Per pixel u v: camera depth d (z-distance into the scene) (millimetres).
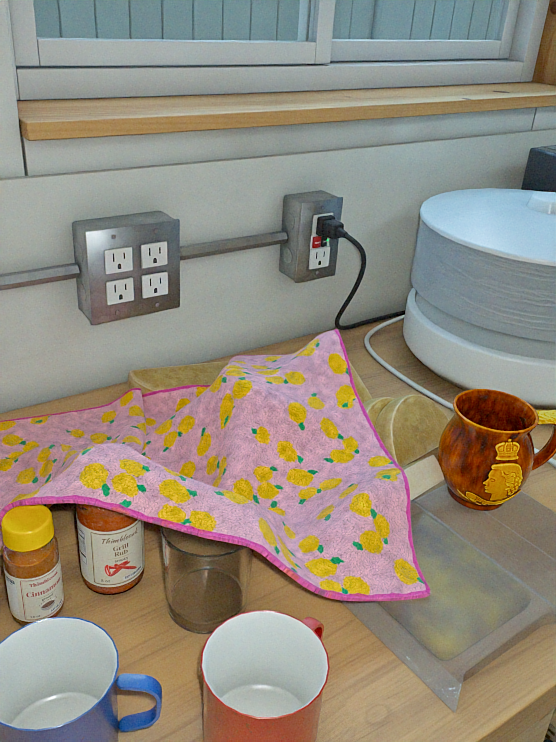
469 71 1285
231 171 950
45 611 608
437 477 770
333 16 1091
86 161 848
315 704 488
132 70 946
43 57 886
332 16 1090
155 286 897
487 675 600
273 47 1056
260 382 800
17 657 518
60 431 863
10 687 522
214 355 1066
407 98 1104
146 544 710
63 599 629
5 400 905
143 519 581
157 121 855
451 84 1274
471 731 555
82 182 843
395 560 654
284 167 995
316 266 1035
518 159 1271
